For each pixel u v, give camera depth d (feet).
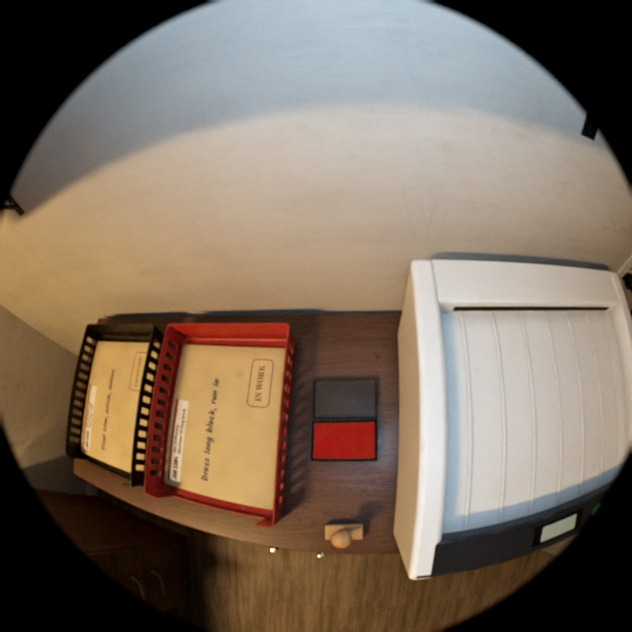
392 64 0.611
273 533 1.419
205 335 1.964
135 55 0.495
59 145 0.726
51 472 2.832
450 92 0.662
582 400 0.879
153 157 0.925
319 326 1.940
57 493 2.646
